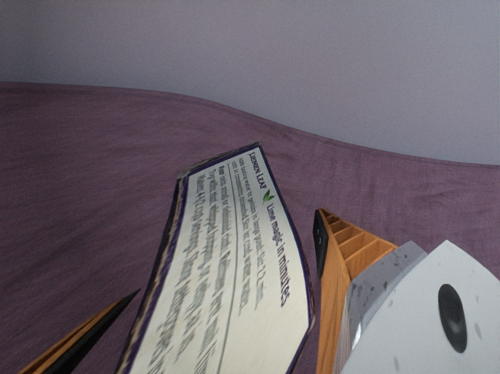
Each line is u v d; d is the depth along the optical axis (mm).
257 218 56
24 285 132
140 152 172
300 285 52
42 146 167
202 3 125
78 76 190
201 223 50
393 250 52
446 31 147
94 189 154
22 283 132
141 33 147
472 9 133
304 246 163
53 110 184
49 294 131
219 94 218
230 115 231
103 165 163
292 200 191
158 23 139
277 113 243
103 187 155
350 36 151
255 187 62
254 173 65
